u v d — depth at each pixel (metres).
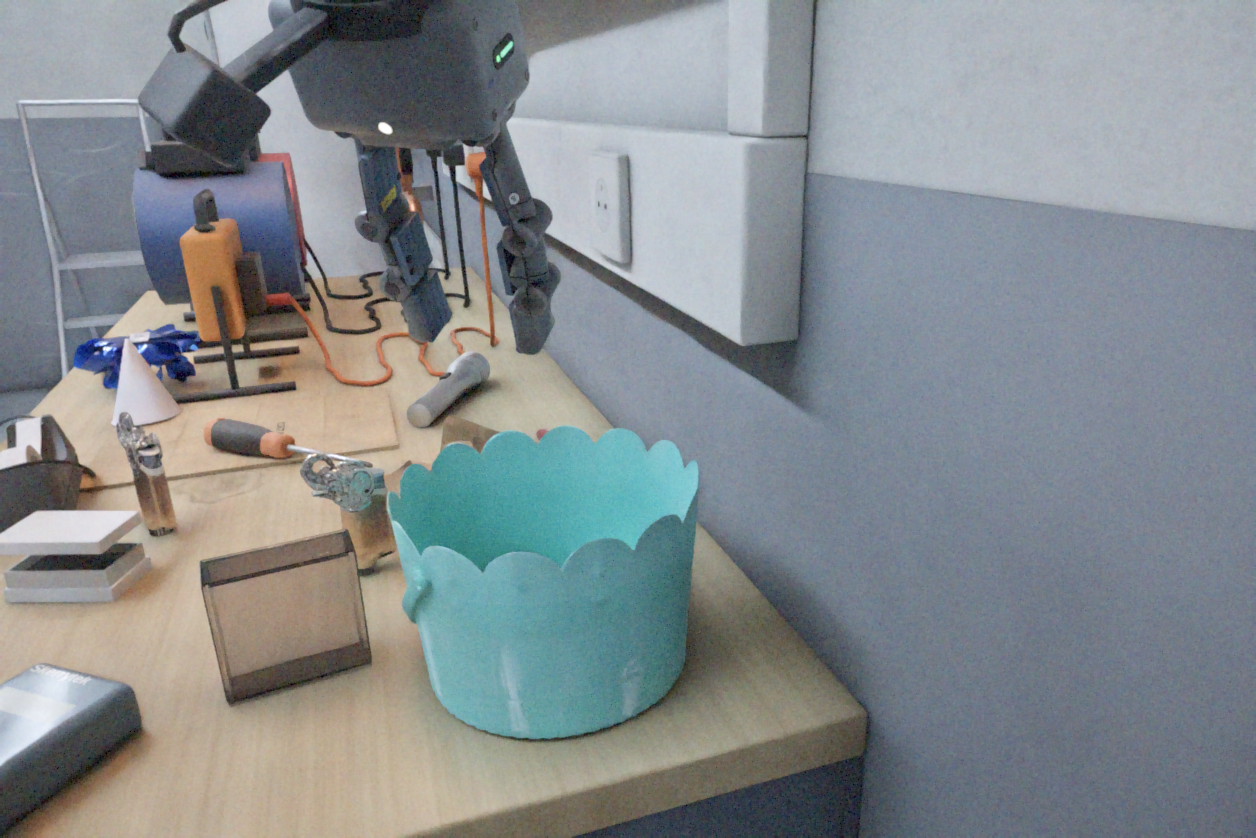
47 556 0.687
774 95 0.481
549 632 0.467
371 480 0.656
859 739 0.520
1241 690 0.286
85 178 3.985
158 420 1.002
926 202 0.403
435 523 0.582
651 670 0.510
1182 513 0.297
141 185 1.274
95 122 3.931
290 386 1.117
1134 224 0.300
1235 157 0.266
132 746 0.506
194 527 0.764
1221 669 0.292
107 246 4.097
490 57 0.311
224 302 1.074
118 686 0.503
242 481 0.855
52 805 0.466
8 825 0.448
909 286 0.423
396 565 0.692
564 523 0.637
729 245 0.521
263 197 1.310
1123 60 0.298
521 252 0.368
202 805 0.461
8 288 4.028
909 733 0.478
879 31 0.423
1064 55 0.321
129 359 1.000
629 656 0.493
